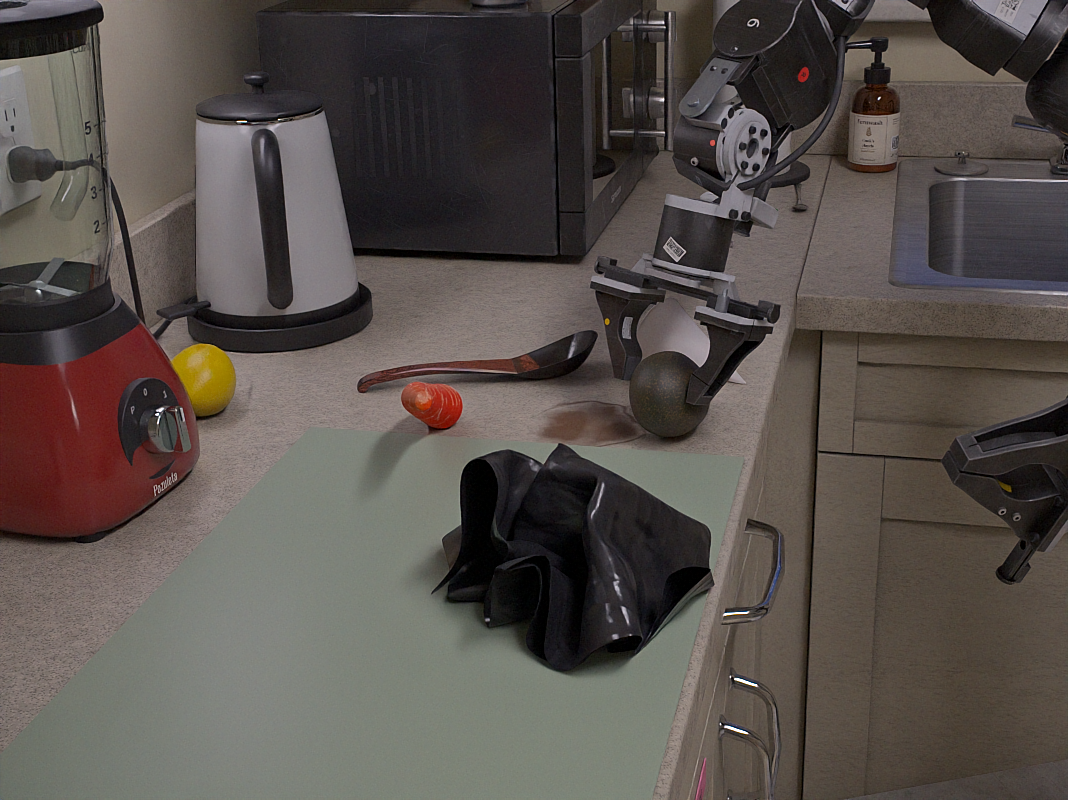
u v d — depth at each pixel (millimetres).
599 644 868
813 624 1694
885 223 1762
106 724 856
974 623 1656
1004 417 1561
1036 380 1538
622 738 828
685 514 1077
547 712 853
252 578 1009
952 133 2035
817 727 1743
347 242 1460
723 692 1272
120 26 1444
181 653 924
